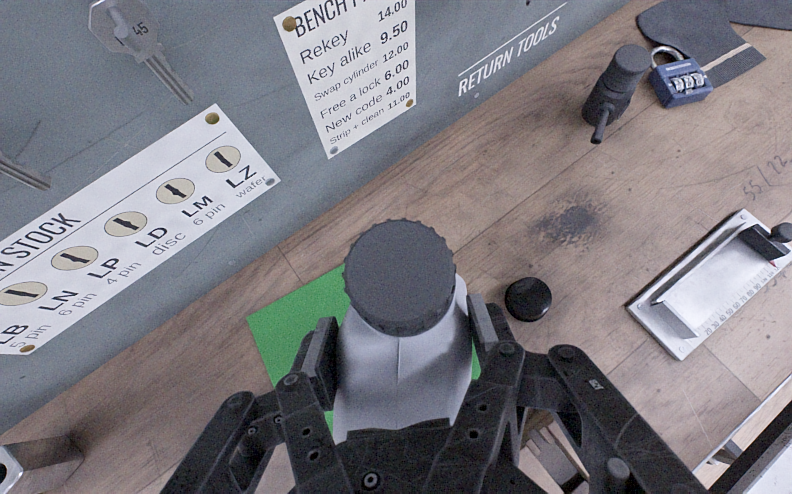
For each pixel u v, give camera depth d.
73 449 0.364
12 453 0.317
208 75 0.229
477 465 0.087
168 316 0.401
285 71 0.260
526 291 0.367
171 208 0.288
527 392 0.128
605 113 0.411
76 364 0.366
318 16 0.242
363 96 0.326
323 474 0.093
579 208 0.417
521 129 0.456
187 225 0.313
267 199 0.354
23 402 0.360
